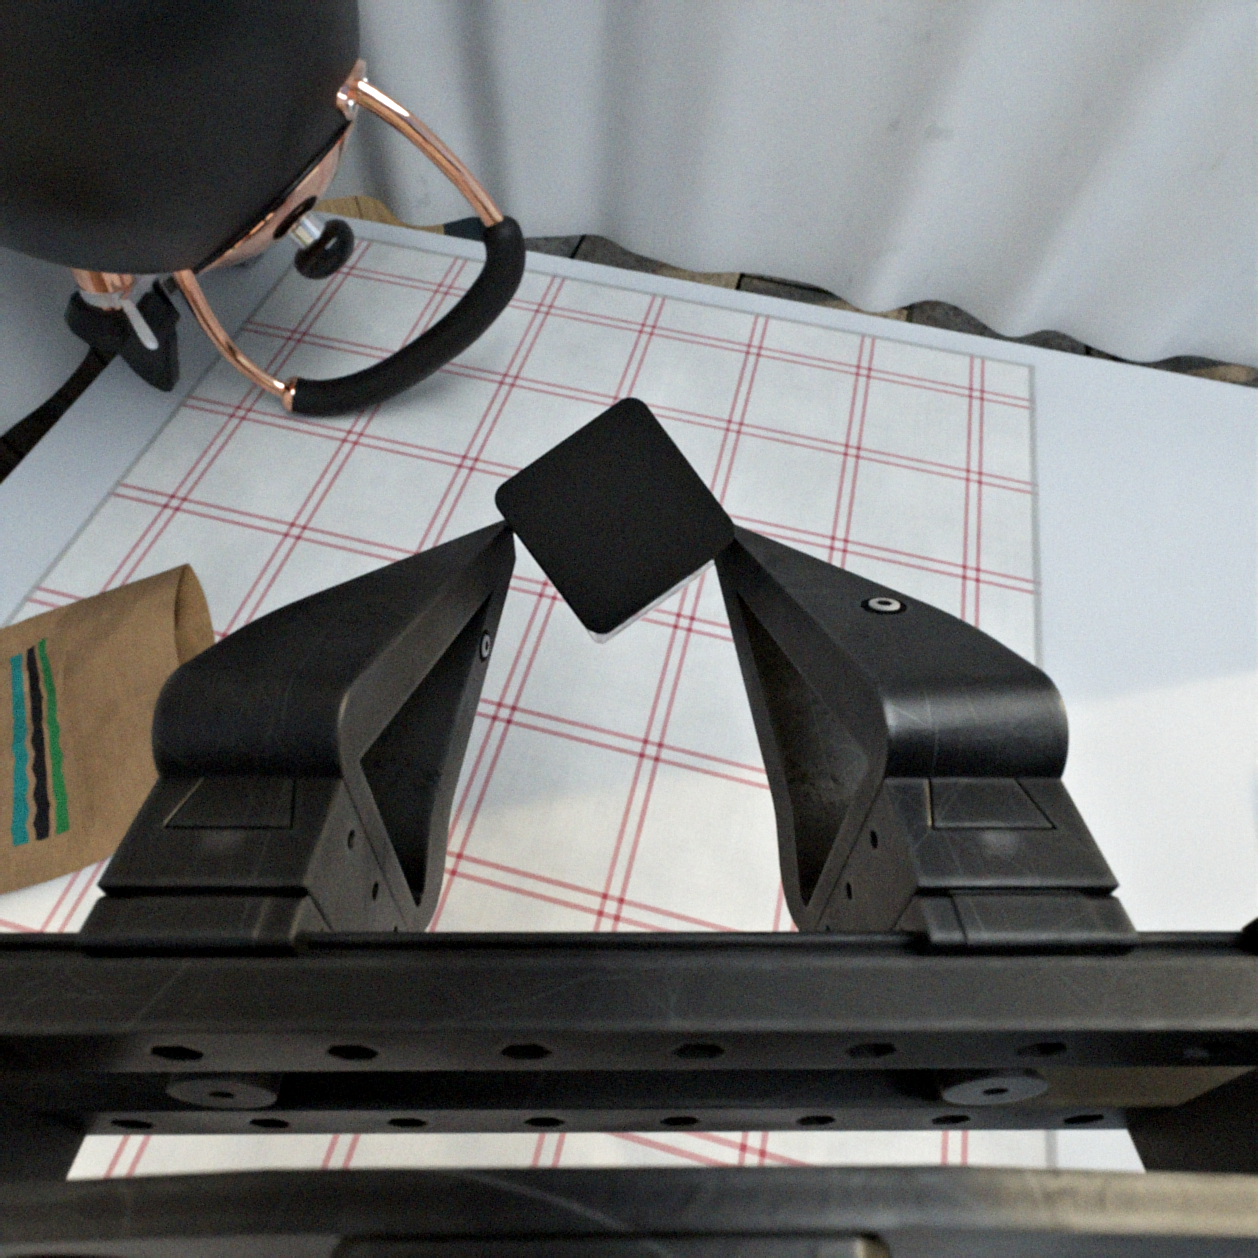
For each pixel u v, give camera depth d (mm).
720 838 317
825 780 109
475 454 422
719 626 370
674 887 306
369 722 80
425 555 116
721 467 423
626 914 301
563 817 320
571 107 453
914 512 410
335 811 72
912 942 67
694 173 455
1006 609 380
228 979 61
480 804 321
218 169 262
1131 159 387
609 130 463
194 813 71
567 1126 80
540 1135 263
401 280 497
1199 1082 77
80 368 579
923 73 382
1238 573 398
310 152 291
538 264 511
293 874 66
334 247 344
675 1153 261
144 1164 255
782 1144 264
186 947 63
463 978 61
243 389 441
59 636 341
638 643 364
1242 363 481
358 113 486
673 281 507
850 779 109
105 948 63
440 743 112
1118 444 443
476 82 452
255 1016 59
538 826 317
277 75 255
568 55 428
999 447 437
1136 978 62
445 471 415
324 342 464
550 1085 76
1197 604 387
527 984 61
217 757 73
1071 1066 66
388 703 85
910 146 410
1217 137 378
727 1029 58
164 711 72
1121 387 468
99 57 220
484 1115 76
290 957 65
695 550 119
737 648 133
